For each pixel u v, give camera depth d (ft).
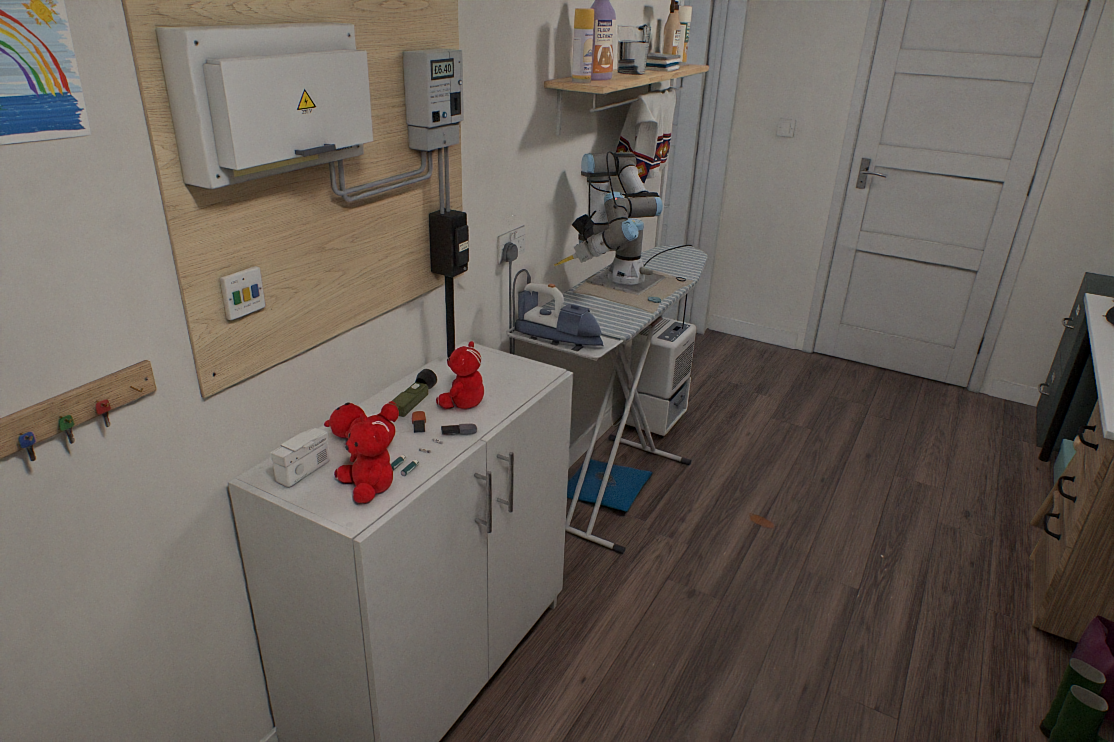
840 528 9.484
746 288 14.227
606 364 10.825
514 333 7.568
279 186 4.983
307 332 5.531
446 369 6.803
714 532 9.336
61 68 3.704
